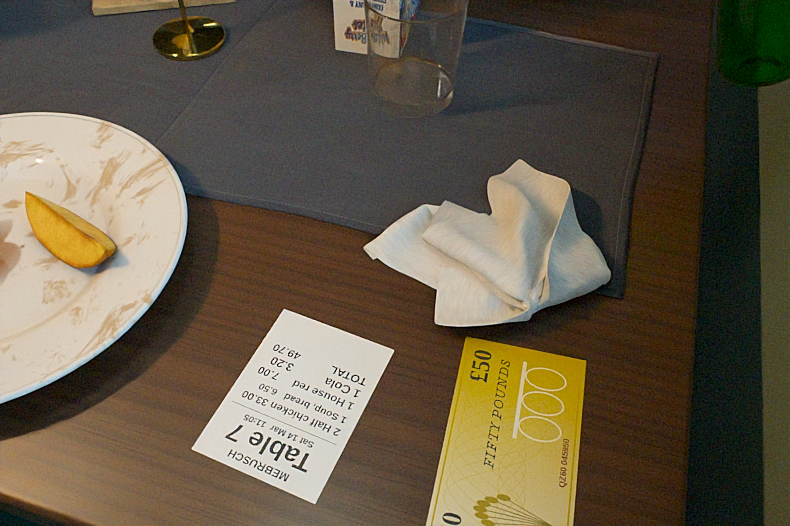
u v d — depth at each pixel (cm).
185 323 46.3
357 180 54.7
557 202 52.9
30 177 53.5
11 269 48.0
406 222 50.5
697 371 66.5
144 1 68.8
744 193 66.1
